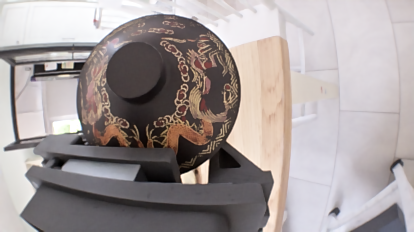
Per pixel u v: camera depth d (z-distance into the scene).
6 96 1.311
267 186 0.076
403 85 0.421
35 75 1.967
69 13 1.501
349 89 0.627
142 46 0.053
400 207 0.314
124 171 0.057
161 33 0.070
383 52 0.471
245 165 0.086
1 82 1.237
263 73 0.183
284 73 0.169
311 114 0.728
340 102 0.669
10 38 1.040
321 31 0.682
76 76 2.739
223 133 0.077
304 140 0.833
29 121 2.989
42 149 0.065
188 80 0.066
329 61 0.683
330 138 0.721
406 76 0.404
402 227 0.247
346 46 0.603
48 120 3.800
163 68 0.055
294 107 0.863
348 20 0.564
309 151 0.814
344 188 0.661
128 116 0.061
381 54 0.481
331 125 0.714
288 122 0.179
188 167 0.075
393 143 0.474
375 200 0.407
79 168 0.058
